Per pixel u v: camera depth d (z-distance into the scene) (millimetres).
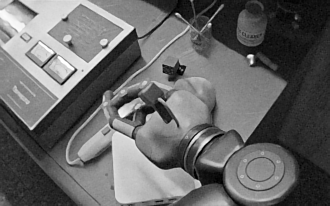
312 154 1338
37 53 632
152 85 327
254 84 649
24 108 574
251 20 639
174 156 361
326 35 834
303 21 712
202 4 767
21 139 650
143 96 326
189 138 344
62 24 663
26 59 630
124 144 566
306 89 1066
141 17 768
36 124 555
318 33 692
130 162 549
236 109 628
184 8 767
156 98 327
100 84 645
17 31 703
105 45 612
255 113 619
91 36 636
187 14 757
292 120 1265
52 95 580
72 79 592
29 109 572
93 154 594
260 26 642
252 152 296
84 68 600
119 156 557
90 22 655
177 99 383
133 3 794
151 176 534
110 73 652
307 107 1133
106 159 610
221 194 273
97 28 644
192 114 369
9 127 668
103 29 640
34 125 555
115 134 577
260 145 300
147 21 760
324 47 871
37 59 619
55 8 689
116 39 624
